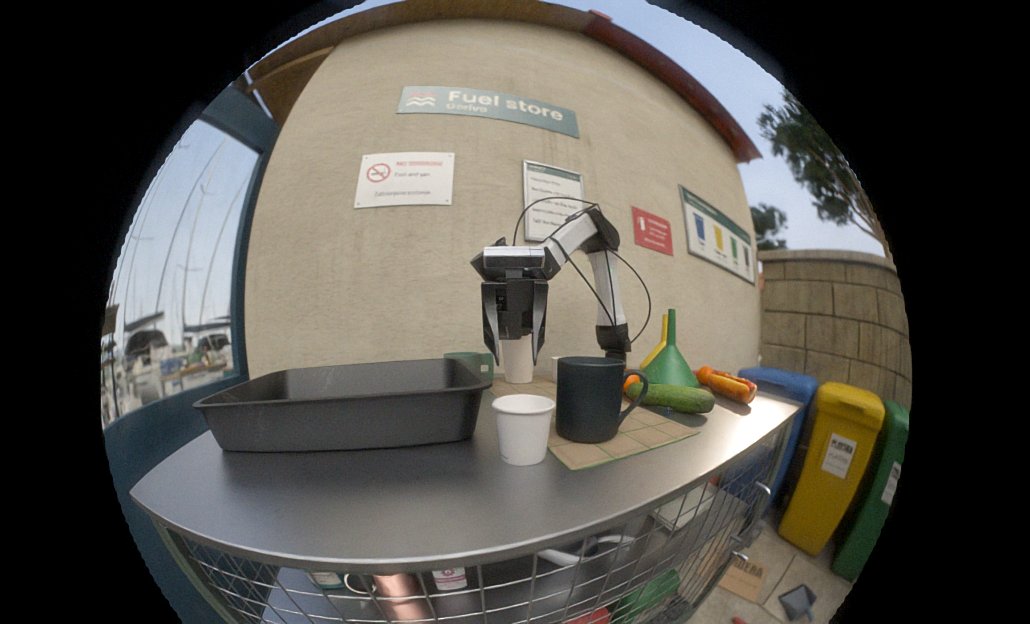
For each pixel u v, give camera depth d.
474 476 0.228
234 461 0.187
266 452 0.225
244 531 0.105
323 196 0.543
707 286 1.039
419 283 0.694
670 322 0.511
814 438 0.628
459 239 0.699
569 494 0.197
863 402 0.334
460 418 0.287
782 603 0.342
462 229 0.695
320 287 0.608
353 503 0.172
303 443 0.236
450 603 0.327
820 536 0.439
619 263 0.863
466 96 0.567
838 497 0.403
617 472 0.225
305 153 0.471
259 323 0.560
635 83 0.702
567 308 0.837
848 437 0.415
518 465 0.247
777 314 1.142
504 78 0.574
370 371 0.488
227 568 0.350
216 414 0.182
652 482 0.201
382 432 0.263
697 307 1.033
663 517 0.491
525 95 0.619
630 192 0.822
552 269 0.470
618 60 0.633
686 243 0.952
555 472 0.233
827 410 0.553
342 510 0.161
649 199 0.853
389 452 0.267
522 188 0.713
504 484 0.215
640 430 0.318
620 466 0.235
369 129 0.519
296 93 0.487
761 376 0.937
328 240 0.585
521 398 0.287
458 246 0.703
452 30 0.400
